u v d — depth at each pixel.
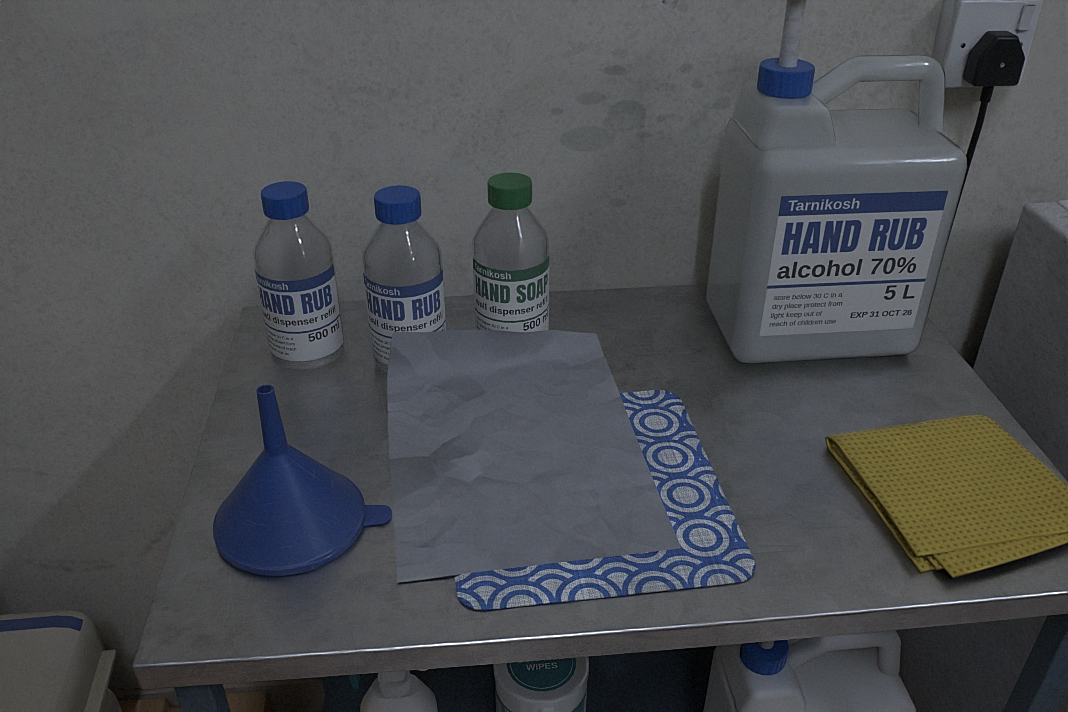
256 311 0.983
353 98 0.905
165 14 0.845
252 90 0.891
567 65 0.908
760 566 0.681
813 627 0.649
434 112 0.921
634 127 0.949
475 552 0.690
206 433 0.810
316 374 0.886
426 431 0.811
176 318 1.019
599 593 0.657
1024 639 1.016
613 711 1.184
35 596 1.227
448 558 0.685
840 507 0.733
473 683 1.220
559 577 0.670
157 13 0.843
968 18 0.883
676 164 0.976
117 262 0.975
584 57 0.905
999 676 1.068
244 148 0.922
